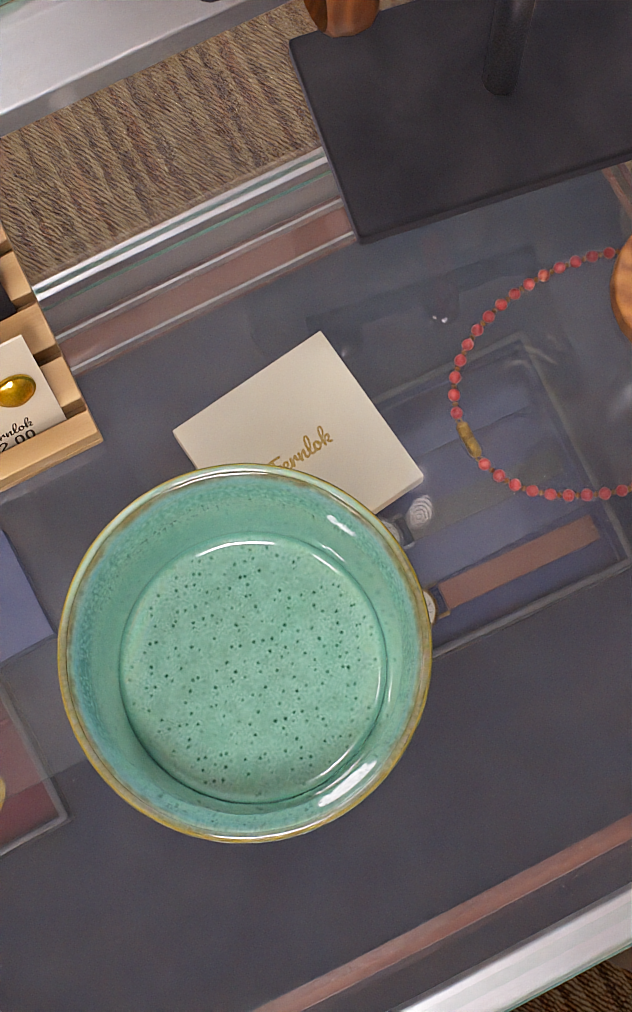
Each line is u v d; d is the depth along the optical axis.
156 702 0.653
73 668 0.595
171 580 0.662
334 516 0.613
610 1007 1.545
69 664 0.593
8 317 0.679
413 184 0.692
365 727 0.648
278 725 0.652
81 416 0.670
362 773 0.590
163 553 0.646
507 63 0.670
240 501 0.623
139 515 0.605
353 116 0.699
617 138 0.696
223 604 0.662
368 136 0.697
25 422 0.666
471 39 0.706
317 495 0.607
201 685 0.656
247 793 0.644
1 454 0.667
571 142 0.696
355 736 0.648
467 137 0.697
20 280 0.682
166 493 0.606
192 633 0.659
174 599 0.661
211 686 0.656
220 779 0.646
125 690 0.652
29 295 0.684
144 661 0.656
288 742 0.650
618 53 0.704
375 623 0.656
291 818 0.584
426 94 0.701
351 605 0.659
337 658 0.656
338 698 0.653
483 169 0.693
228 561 0.664
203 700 0.654
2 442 0.669
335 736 0.649
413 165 0.694
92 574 0.602
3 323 0.678
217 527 0.650
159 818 0.580
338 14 0.513
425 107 0.700
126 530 0.606
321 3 0.552
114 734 0.609
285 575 0.663
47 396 0.660
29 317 0.679
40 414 0.666
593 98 0.700
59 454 0.672
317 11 0.551
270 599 0.662
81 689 0.597
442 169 0.694
